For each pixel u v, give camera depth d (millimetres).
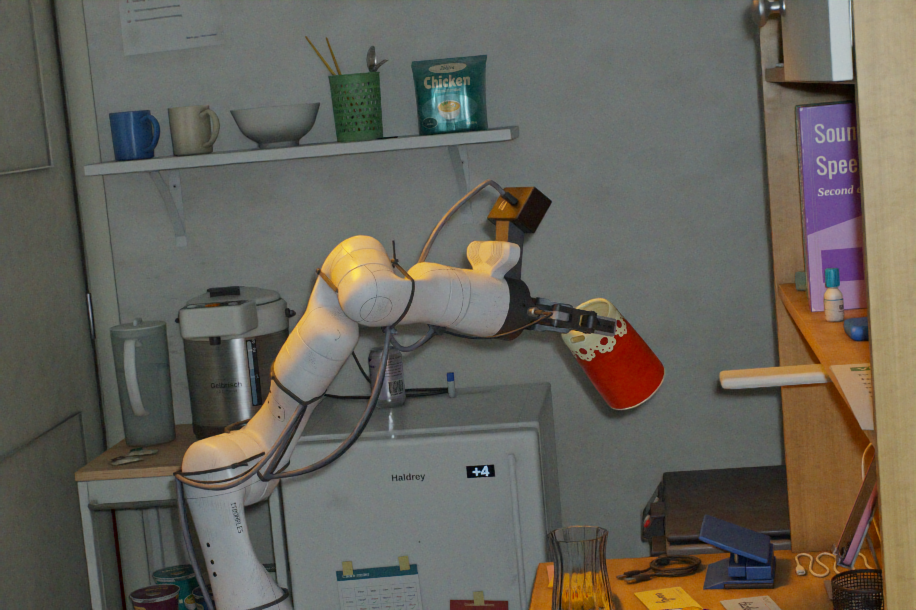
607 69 3244
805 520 2332
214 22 3310
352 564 2934
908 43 1249
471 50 3269
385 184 3326
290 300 3382
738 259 3268
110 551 3458
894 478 1297
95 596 3067
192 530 3476
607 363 1964
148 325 3203
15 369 3023
